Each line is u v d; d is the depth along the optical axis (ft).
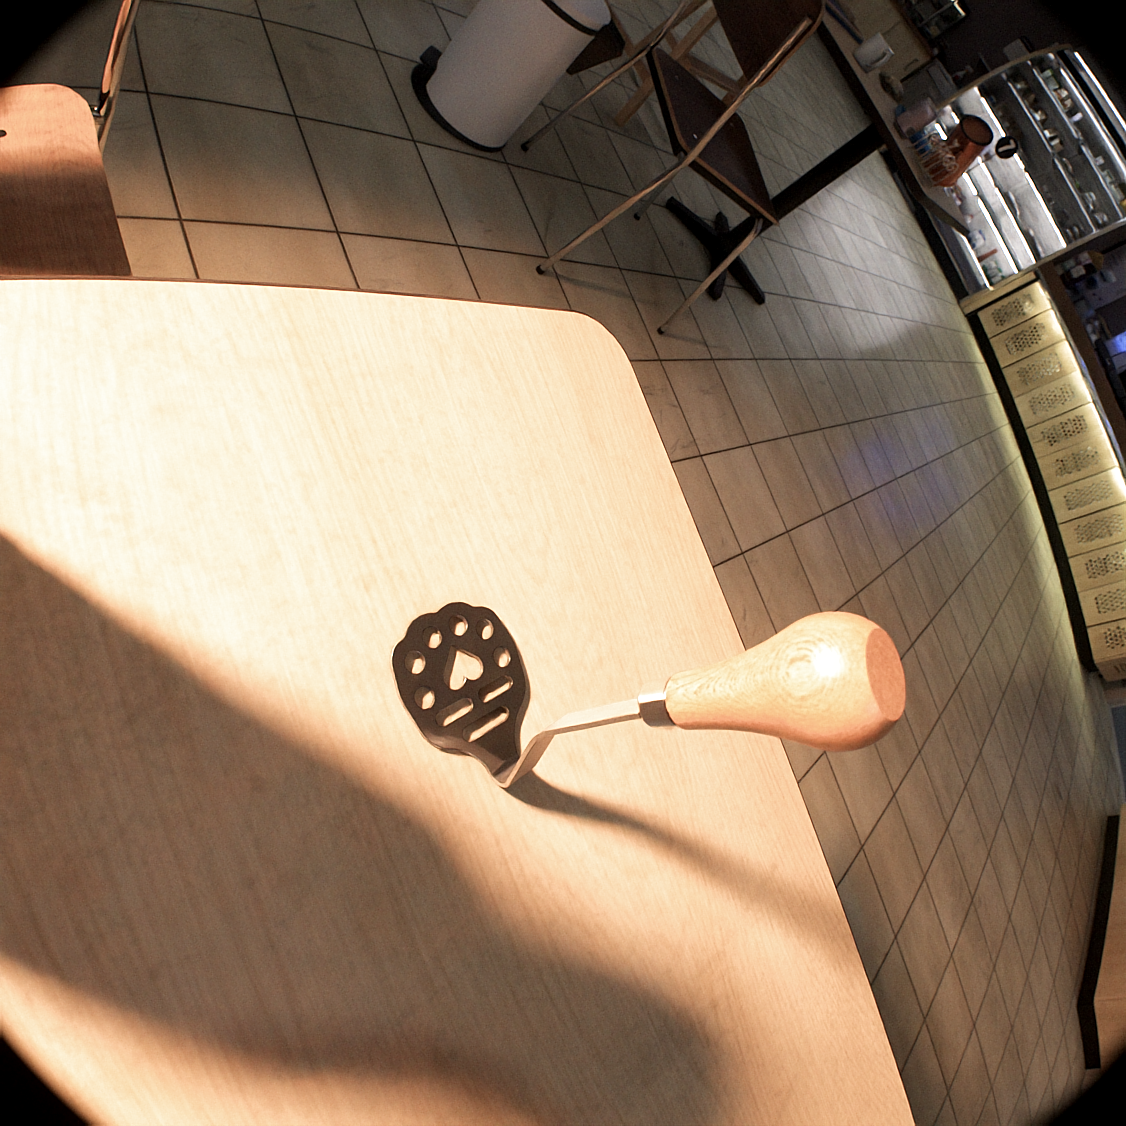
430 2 5.497
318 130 4.112
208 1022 0.502
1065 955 8.869
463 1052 0.636
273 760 0.614
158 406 0.642
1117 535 15.327
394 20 5.051
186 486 0.638
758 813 1.071
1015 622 11.658
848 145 6.182
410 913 0.652
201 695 0.590
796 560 6.521
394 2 5.138
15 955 0.426
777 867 1.061
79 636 0.536
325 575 0.709
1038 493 17.473
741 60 3.900
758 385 7.220
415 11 5.293
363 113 4.448
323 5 4.534
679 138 4.345
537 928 0.741
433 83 4.857
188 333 0.685
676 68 4.816
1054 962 8.447
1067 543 16.294
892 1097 1.084
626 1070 0.752
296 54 4.190
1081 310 16.900
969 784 7.862
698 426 6.076
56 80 2.940
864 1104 1.025
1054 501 16.830
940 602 9.039
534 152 5.753
